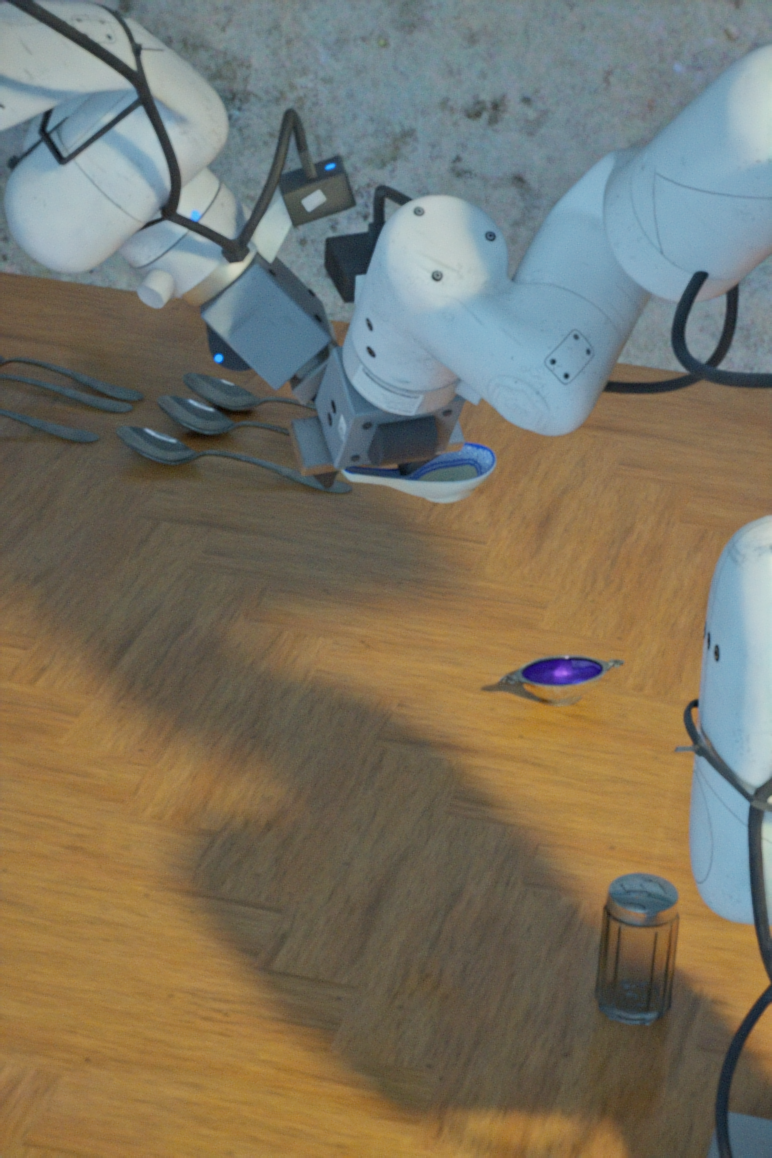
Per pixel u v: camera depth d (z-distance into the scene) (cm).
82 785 194.7
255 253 181.6
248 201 263.2
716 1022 174.3
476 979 177.2
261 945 179.4
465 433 245.9
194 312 266.5
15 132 266.5
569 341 162.2
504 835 191.4
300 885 185.3
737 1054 156.2
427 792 195.7
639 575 224.5
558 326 162.3
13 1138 162.2
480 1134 164.2
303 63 255.9
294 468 238.6
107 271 270.2
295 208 179.8
